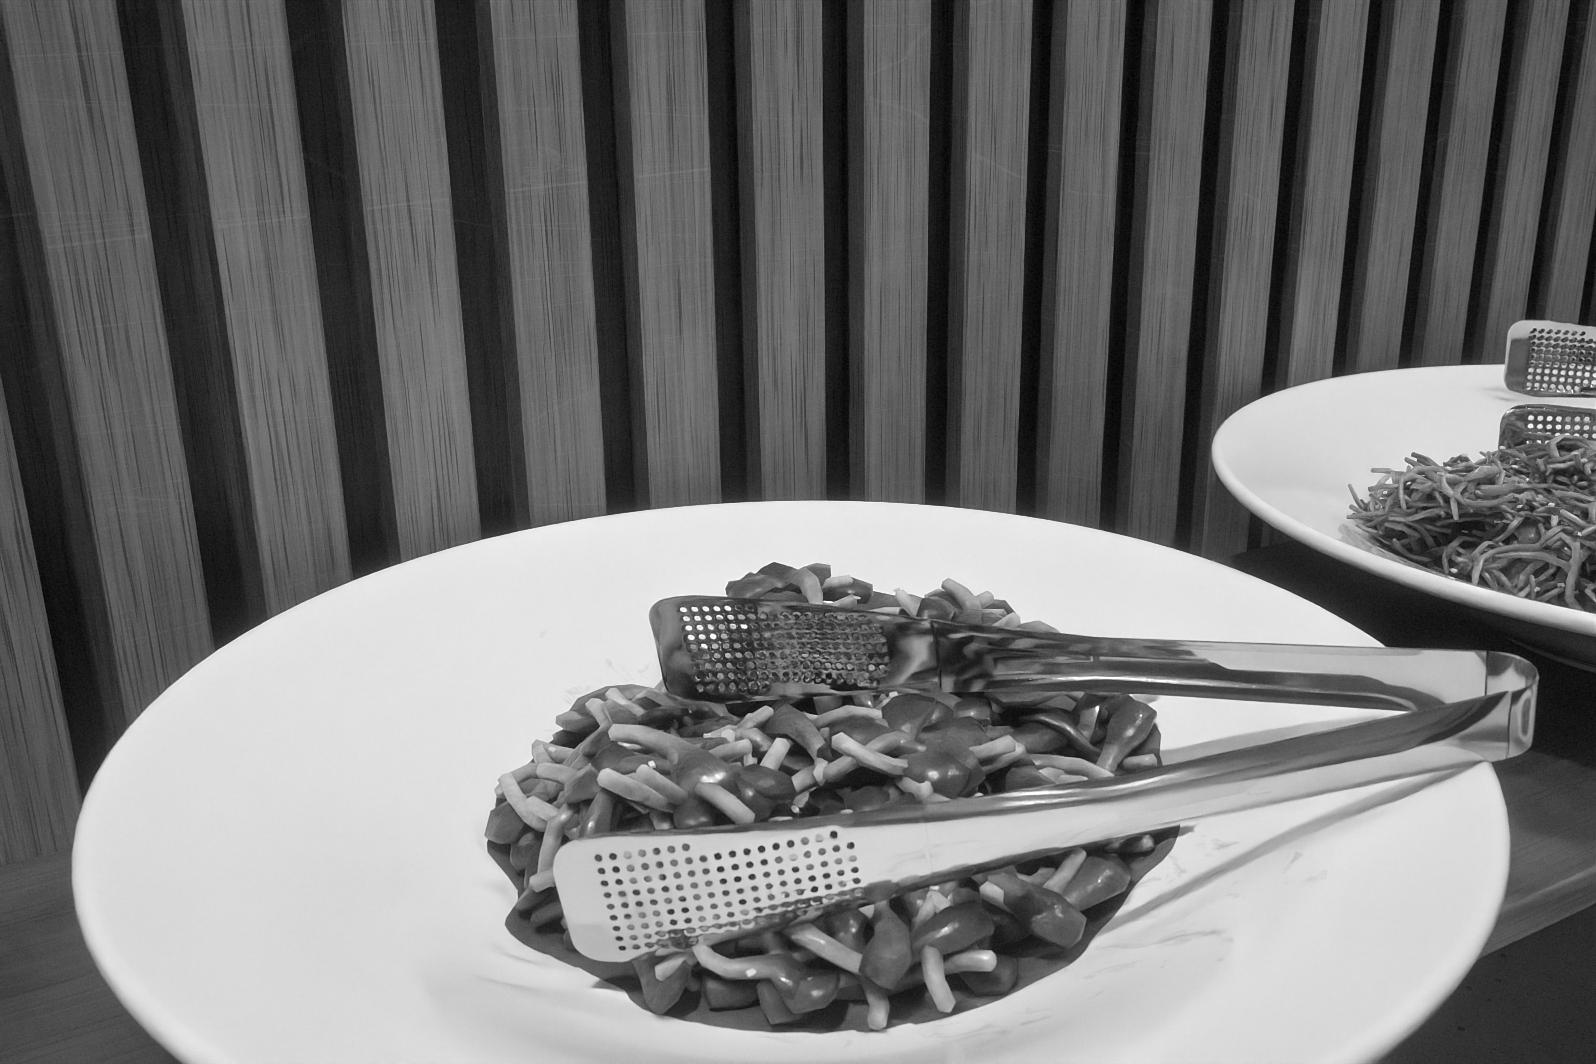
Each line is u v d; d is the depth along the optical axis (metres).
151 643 0.452
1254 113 0.610
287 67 0.426
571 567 0.484
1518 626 0.483
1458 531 0.519
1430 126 0.679
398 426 0.471
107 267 0.418
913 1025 0.328
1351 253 0.675
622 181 0.496
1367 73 0.651
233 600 0.477
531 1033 0.299
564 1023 0.316
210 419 0.458
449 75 0.465
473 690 0.434
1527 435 0.533
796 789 0.364
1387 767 0.334
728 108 0.513
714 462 0.531
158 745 0.363
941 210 0.567
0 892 0.404
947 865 0.331
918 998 0.338
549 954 0.354
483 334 0.493
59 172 0.405
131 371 0.428
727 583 0.488
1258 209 0.626
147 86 0.424
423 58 0.444
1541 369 0.663
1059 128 0.568
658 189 0.492
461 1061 0.268
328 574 0.473
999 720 0.417
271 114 0.428
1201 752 0.395
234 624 0.479
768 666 0.421
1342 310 0.685
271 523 0.460
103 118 0.407
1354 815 0.340
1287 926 0.306
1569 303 0.747
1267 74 0.607
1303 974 0.282
